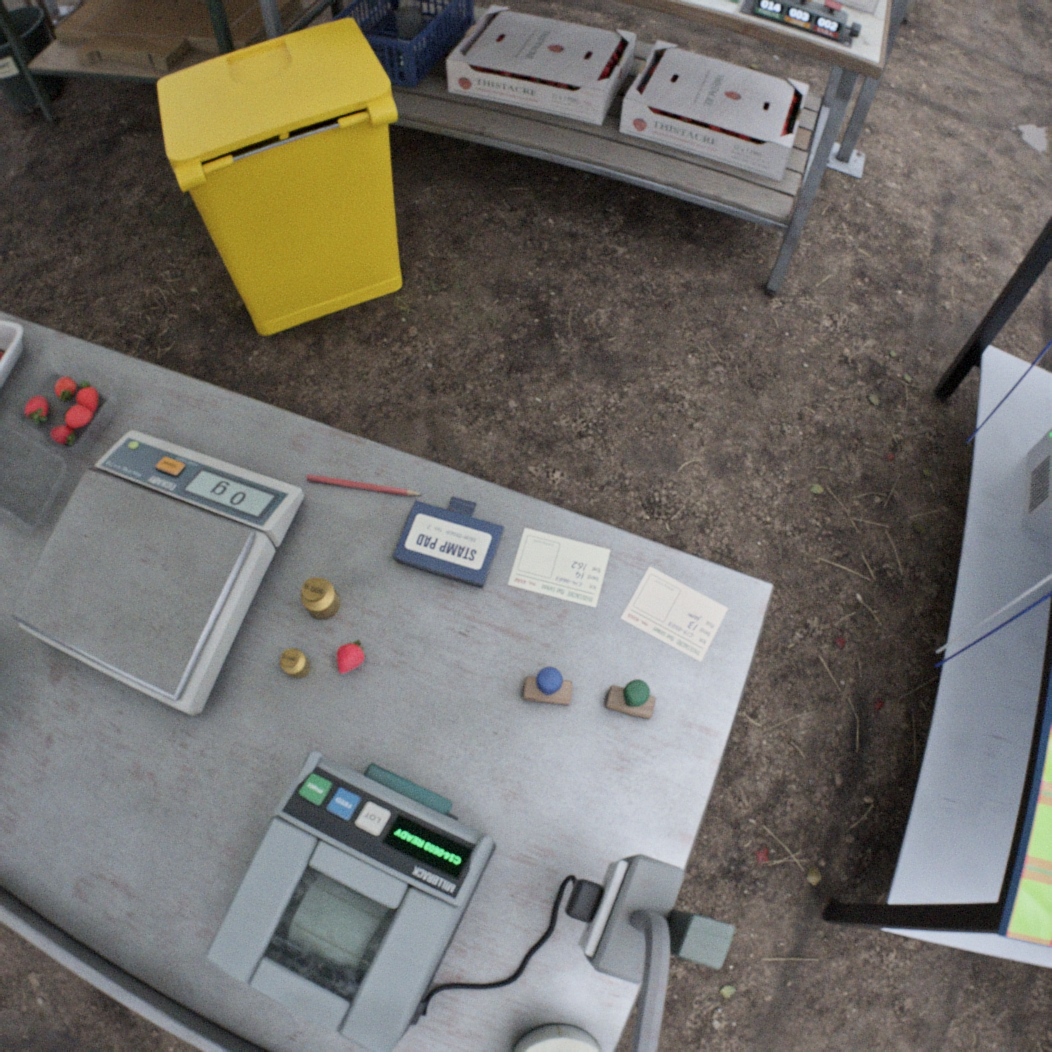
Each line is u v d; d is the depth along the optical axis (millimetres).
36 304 2206
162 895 796
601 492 1975
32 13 2451
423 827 713
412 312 2186
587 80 2036
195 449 1025
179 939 777
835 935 1557
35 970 1448
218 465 980
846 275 2293
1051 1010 1453
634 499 1969
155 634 839
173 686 816
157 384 1067
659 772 875
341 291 2127
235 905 659
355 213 1886
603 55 2092
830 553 1923
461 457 2006
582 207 2367
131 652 829
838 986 1509
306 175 1707
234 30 2222
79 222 2351
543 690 845
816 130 2188
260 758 868
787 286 2264
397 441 2021
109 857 809
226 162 1546
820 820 1664
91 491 908
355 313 2183
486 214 2340
